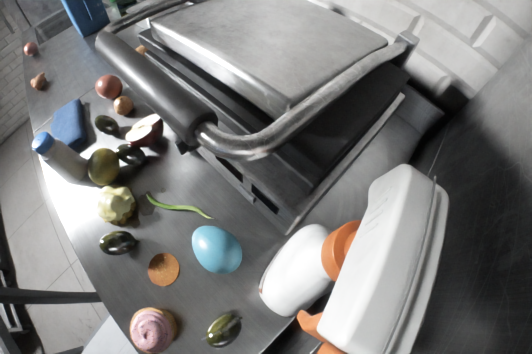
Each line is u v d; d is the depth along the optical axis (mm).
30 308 886
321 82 188
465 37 252
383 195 80
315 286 141
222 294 284
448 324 84
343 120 212
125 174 354
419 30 309
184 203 338
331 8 407
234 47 204
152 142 351
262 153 139
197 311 271
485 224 109
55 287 976
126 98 392
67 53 544
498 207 104
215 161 312
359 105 225
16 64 1132
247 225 329
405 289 50
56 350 812
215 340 220
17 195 1200
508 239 81
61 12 799
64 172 307
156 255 297
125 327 250
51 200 1213
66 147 300
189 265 298
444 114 383
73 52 544
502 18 180
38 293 419
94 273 278
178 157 375
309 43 218
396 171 81
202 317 268
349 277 65
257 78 183
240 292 287
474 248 105
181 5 676
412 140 431
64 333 869
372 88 242
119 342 719
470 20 225
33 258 1027
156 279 282
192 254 305
